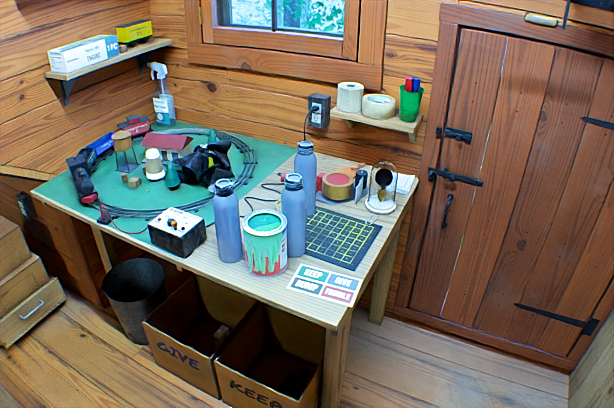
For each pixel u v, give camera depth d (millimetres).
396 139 1471
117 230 1214
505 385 1575
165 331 1649
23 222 1940
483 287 1569
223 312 1802
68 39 1379
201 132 1782
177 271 2155
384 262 1681
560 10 1017
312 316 956
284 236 1033
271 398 1326
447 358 1707
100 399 1501
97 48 1374
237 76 1655
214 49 1619
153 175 1435
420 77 1322
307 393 1328
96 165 1558
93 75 1534
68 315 1859
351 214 1299
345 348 1289
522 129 1223
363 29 1312
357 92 1351
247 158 1601
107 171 1517
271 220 1050
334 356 1306
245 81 1649
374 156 1547
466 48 1189
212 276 1064
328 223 1254
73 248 1745
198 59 1680
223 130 1830
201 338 1789
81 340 1740
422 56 1284
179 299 1693
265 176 1488
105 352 1697
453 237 1530
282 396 1284
